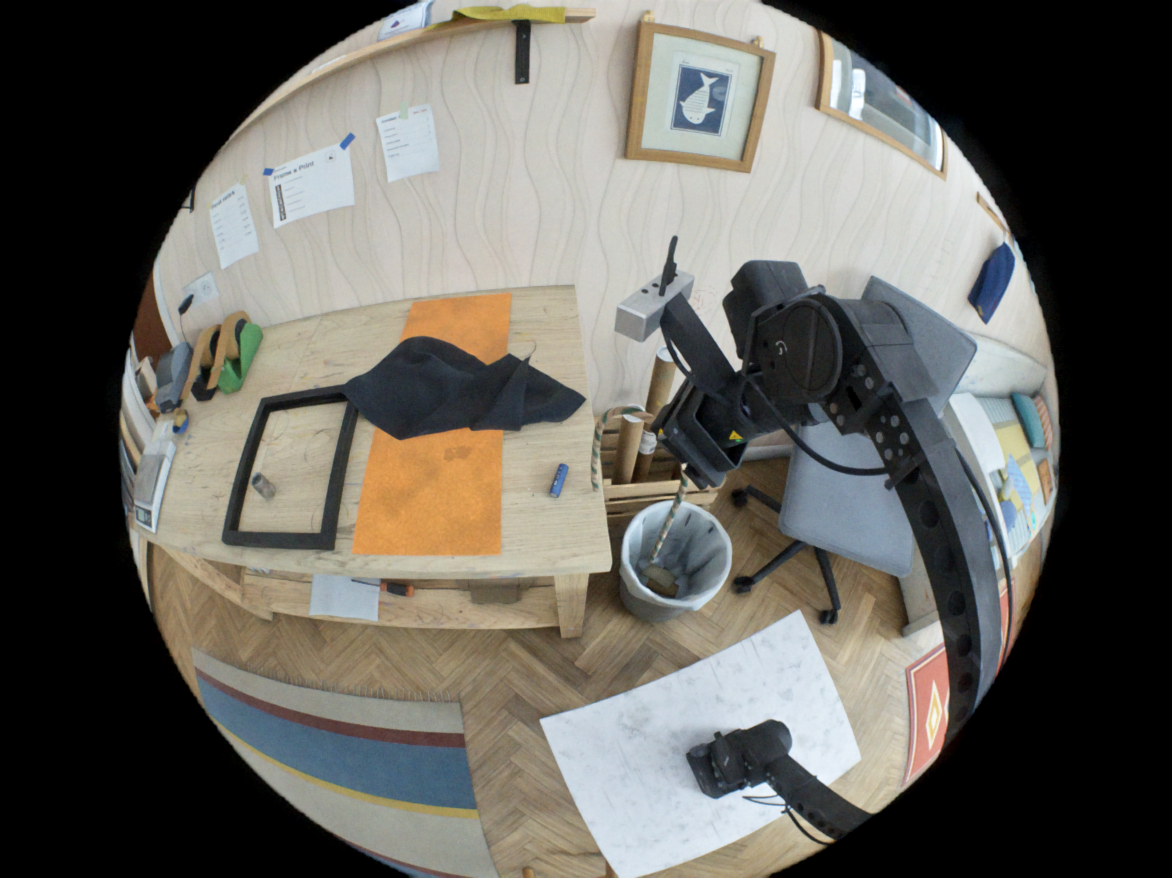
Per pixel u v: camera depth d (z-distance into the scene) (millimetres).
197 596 1045
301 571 529
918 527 172
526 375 693
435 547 546
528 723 1018
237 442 625
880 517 964
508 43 443
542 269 866
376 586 1035
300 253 707
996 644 104
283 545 508
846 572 1302
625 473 1132
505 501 595
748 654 613
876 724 937
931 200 661
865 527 936
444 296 871
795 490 1018
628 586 992
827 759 476
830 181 689
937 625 1130
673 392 1237
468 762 924
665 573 1273
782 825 749
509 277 872
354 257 756
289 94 292
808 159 651
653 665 1137
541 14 297
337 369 738
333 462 593
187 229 481
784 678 583
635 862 381
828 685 566
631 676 1116
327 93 417
